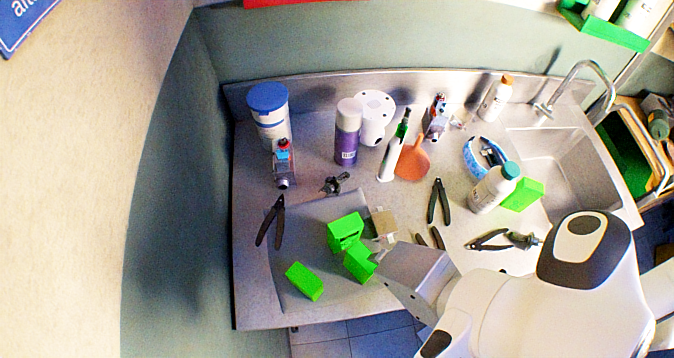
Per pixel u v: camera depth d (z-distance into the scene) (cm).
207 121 50.7
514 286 20.5
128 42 23.3
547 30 53.5
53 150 13.9
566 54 60.4
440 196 59.9
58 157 14.4
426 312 29.2
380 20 51.8
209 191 48.5
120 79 22.4
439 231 56.7
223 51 52.8
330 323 126.8
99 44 18.5
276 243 54.2
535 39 56.4
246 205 59.0
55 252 13.2
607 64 62.7
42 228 12.4
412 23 52.9
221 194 55.7
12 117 10.1
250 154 65.2
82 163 17.1
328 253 54.4
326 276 52.2
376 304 49.8
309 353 119.8
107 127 20.6
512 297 19.5
